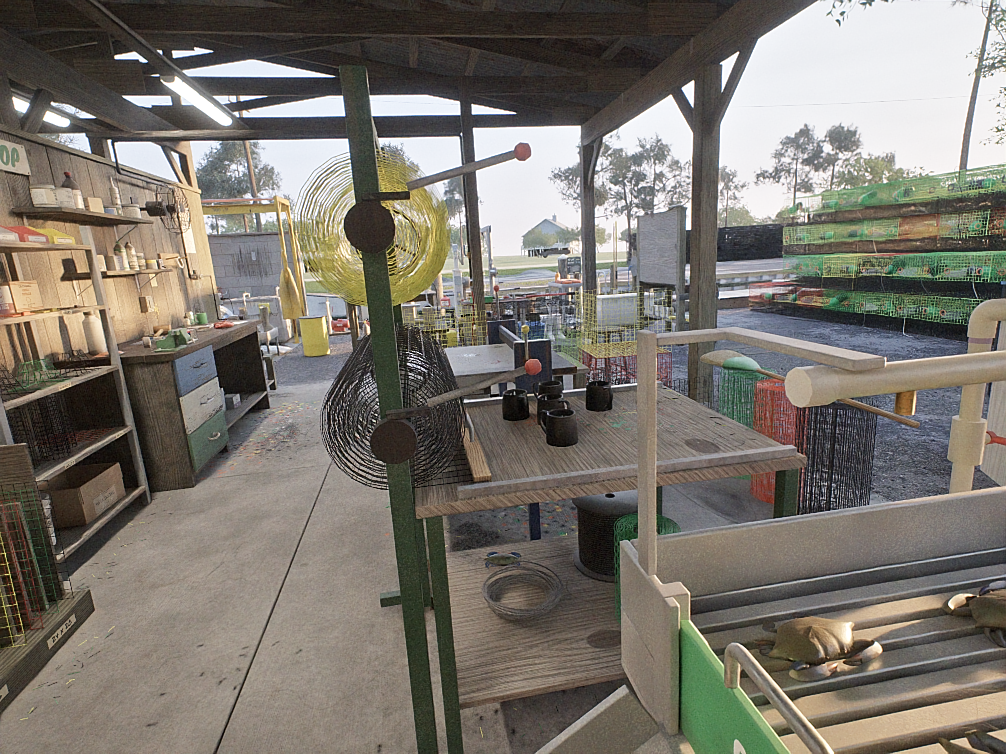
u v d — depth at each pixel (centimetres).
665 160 3361.0
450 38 469.0
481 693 143.9
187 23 326.4
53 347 323.7
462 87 433.0
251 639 203.4
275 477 357.4
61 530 274.9
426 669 133.4
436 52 547.1
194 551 269.7
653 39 456.3
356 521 289.9
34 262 315.2
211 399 374.1
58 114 460.8
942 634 68.7
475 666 153.4
